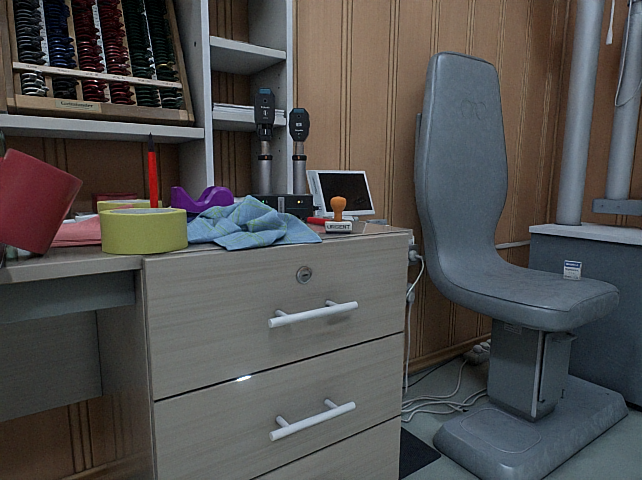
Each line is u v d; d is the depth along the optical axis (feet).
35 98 2.615
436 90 4.591
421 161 4.615
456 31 5.557
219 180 4.004
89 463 3.690
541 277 4.602
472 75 4.853
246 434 1.947
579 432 4.326
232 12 3.857
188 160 3.496
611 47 6.500
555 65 7.008
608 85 6.576
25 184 1.476
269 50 3.319
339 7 4.491
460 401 5.203
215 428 1.851
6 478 3.349
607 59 6.557
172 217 1.696
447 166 4.688
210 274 1.740
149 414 1.750
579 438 4.300
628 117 5.443
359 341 2.273
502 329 4.563
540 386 4.235
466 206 4.944
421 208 4.703
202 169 3.227
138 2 3.176
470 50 5.764
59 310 1.634
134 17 3.212
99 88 2.868
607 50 6.547
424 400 5.219
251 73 3.895
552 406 4.541
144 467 1.971
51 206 1.540
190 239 1.978
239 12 3.892
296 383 2.070
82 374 3.289
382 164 5.143
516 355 4.451
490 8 5.879
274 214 1.987
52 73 2.726
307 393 2.118
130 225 1.614
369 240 2.213
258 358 1.927
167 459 1.745
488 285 4.291
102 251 1.700
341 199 2.229
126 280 1.758
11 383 3.031
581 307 3.788
